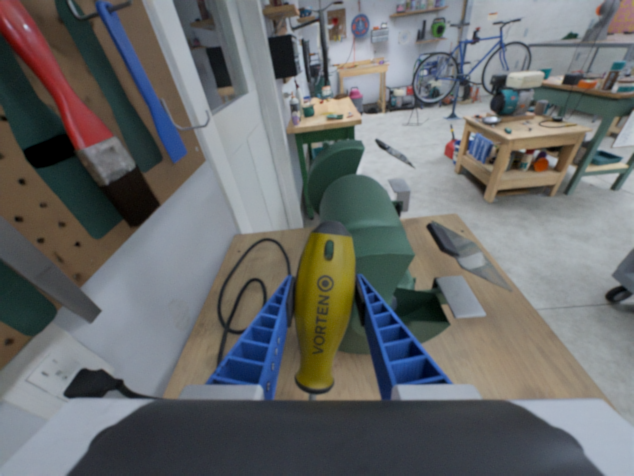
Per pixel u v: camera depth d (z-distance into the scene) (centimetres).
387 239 23.1
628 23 386.5
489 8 455.0
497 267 49.3
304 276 14.5
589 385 31.8
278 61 154.2
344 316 14.4
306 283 14.2
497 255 169.5
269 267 57.9
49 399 24.6
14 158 22.1
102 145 25.1
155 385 39.2
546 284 146.3
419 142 362.3
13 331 20.9
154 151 40.5
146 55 40.5
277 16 158.0
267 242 65.7
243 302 50.5
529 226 188.5
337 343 14.7
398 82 535.4
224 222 69.5
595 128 323.5
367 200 34.3
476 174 233.2
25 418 22.9
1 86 21.6
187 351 43.3
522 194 223.6
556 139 184.6
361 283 15.1
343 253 14.3
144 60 40.0
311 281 14.0
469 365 35.7
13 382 22.0
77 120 23.0
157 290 41.7
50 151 25.1
